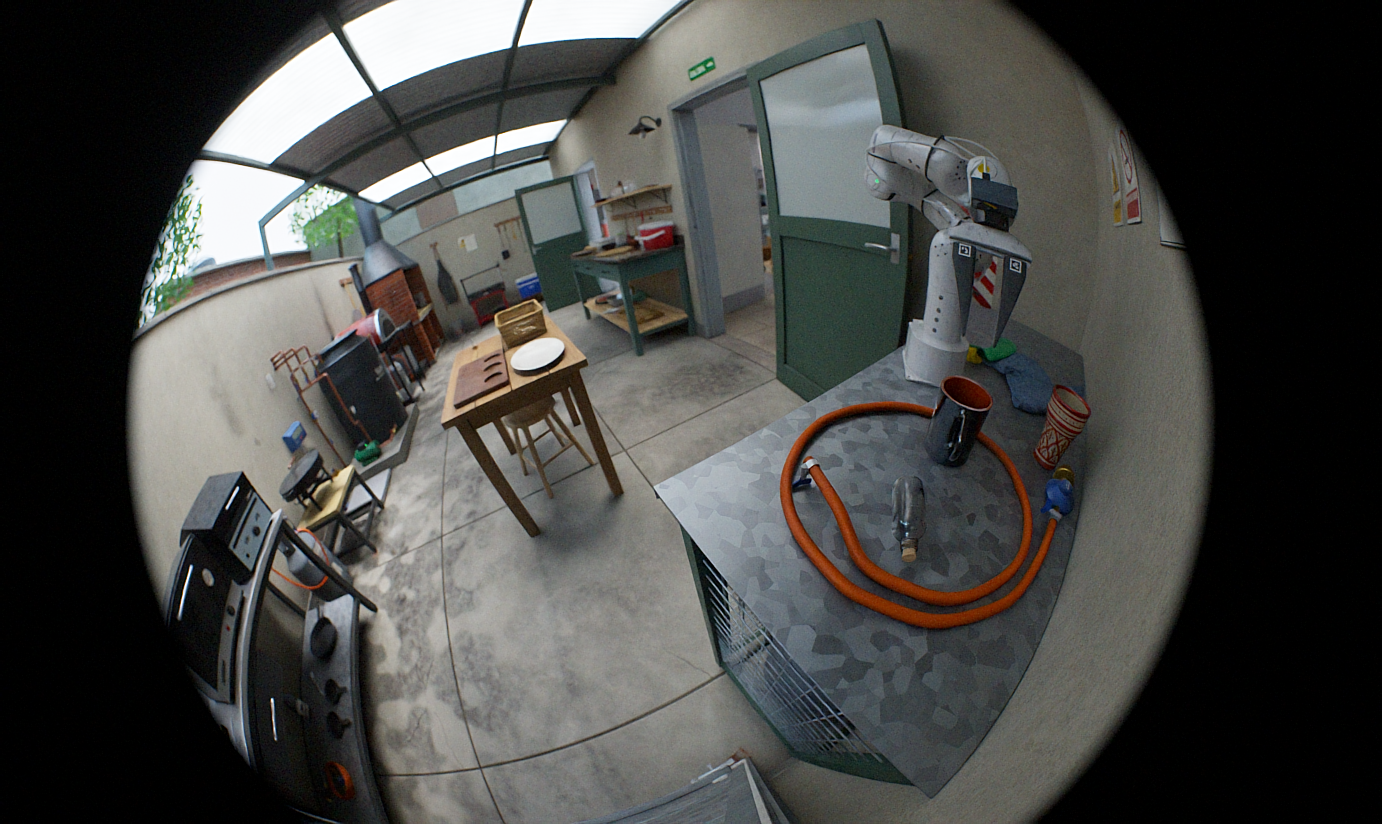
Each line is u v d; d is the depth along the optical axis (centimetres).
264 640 46.8
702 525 37.2
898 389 50.6
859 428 45.0
